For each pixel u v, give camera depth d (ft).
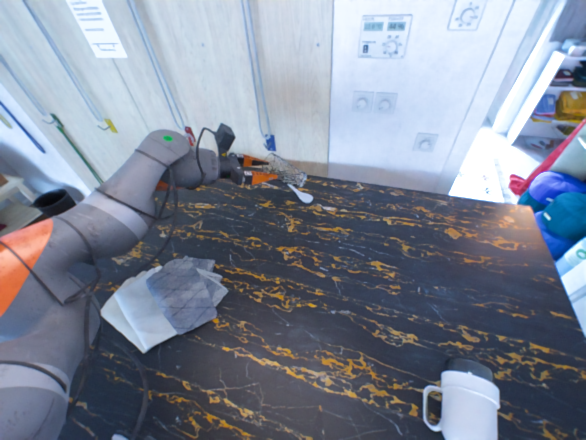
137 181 1.750
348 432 1.749
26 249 1.296
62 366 1.106
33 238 1.336
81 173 6.867
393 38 2.737
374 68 3.062
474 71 2.779
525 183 7.293
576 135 5.982
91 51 4.022
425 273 2.576
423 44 2.753
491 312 2.260
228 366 2.089
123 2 3.330
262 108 3.815
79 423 1.873
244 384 1.992
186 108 4.247
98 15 3.560
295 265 2.743
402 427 1.749
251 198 3.571
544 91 8.069
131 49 3.783
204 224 3.267
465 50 2.677
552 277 2.455
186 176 2.103
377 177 4.146
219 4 3.010
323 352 2.120
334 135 3.855
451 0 2.444
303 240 2.980
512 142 9.414
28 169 7.892
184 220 3.343
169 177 2.024
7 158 7.812
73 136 5.786
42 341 1.132
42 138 6.396
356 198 3.435
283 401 1.899
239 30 3.147
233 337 2.251
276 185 3.743
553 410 1.754
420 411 1.804
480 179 8.197
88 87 4.585
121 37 3.694
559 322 2.161
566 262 5.031
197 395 1.958
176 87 4.016
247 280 2.650
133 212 1.715
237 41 3.247
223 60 3.478
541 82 8.252
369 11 2.697
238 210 3.413
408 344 2.121
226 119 4.156
